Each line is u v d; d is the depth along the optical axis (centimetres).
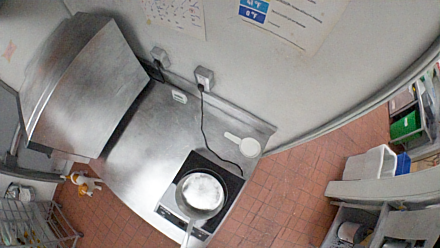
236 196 62.7
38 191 100.3
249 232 133.6
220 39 44.5
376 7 12.0
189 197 62.6
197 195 62.9
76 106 49.7
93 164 76.7
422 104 83.3
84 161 64.3
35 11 50.2
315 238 121.6
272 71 44.1
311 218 132.8
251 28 35.1
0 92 44.0
